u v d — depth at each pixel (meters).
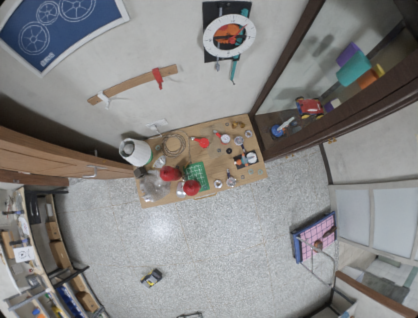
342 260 1.385
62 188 1.548
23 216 0.604
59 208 1.485
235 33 0.303
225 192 1.598
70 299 0.707
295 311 1.231
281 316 1.226
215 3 0.207
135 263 1.416
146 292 1.330
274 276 1.402
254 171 0.879
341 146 1.282
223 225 1.534
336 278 1.234
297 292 1.324
